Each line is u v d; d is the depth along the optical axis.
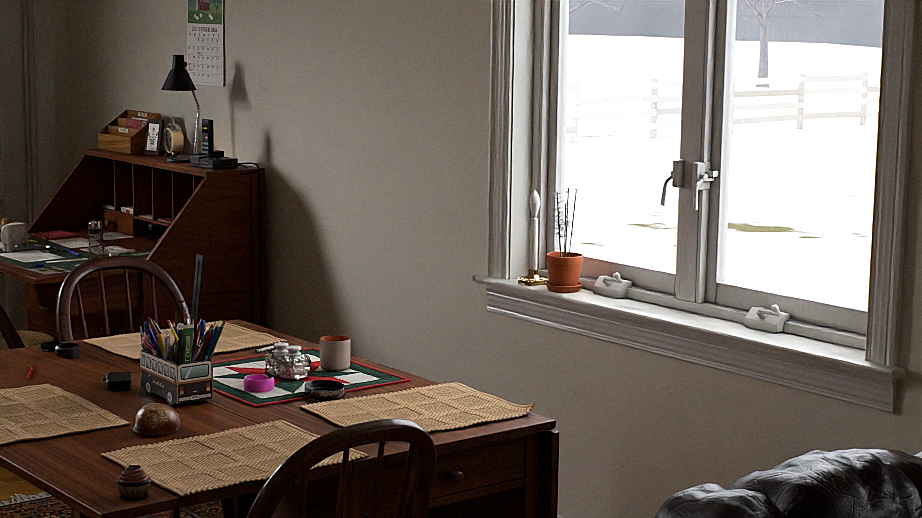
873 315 3.786
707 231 4.331
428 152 5.104
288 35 5.687
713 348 4.194
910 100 3.649
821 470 2.366
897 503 2.363
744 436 4.152
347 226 5.502
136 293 5.590
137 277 5.584
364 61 5.336
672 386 4.341
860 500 2.328
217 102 6.120
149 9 6.480
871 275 3.779
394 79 5.213
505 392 4.907
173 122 6.154
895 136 3.687
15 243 5.859
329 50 5.493
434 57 5.036
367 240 5.415
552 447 3.701
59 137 7.122
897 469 2.409
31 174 7.114
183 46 6.288
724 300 4.311
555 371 4.715
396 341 5.334
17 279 7.175
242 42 5.937
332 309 5.621
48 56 7.025
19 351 4.325
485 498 3.913
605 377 4.548
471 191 4.950
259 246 5.856
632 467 4.493
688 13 4.282
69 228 6.433
